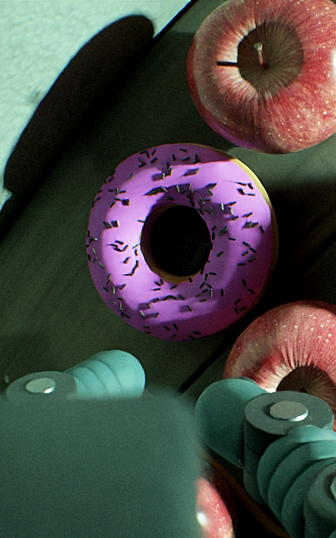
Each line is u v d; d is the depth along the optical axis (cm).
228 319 31.2
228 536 33.1
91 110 31.9
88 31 24.9
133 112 31.4
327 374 27.3
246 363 27.9
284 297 33.6
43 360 36.6
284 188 31.8
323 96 24.2
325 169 31.3
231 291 30.4
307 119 24.8
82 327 35.6
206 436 15.2
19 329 36.2
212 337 34.8
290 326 27.5
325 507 11.1
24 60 22.9
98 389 13.4
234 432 14.4
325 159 31.1
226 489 34.3
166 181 29.1
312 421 14.0
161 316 31.1
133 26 27.5
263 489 13.3
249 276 30.2
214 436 14.9
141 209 30.0
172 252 33.6
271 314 28.7
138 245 30.9
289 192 31.8
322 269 32.9
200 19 29.4
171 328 31.4
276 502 12.8
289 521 12.3
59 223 33.9
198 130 31.4
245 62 24.4
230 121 24.9
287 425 13.7
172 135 31.6
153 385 36.1
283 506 12.5
